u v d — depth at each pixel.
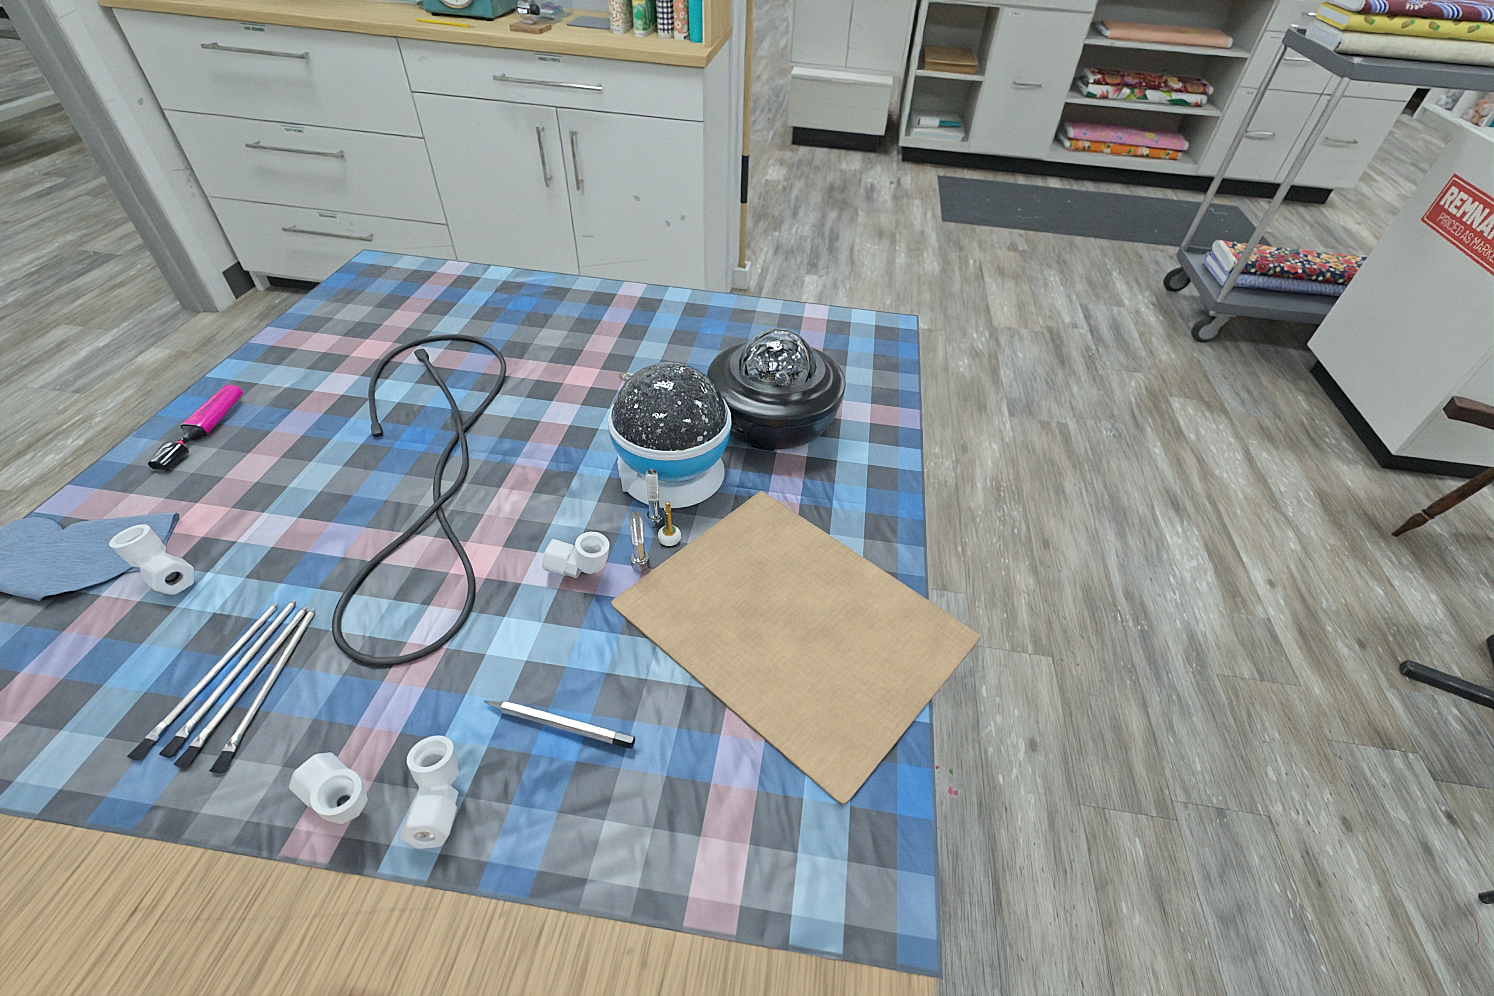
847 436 0.860
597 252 2.172
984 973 1.118
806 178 3.521
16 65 4.096
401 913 0.472
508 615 0.646
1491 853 1.299
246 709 0.568
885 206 3.319
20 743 0.540
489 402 0.865
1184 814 1.318
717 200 2.203
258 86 1.968
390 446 0.803
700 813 0.528
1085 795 1.334
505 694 0.589
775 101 4.427
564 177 2.024
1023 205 3.392
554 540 0.668
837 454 0.834
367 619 0.635
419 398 0.868
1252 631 1.634
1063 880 1.224
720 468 0.787
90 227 2.740
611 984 0.450
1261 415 2.258
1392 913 1.216
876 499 0.783
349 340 0.950
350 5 1.918
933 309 2.639
